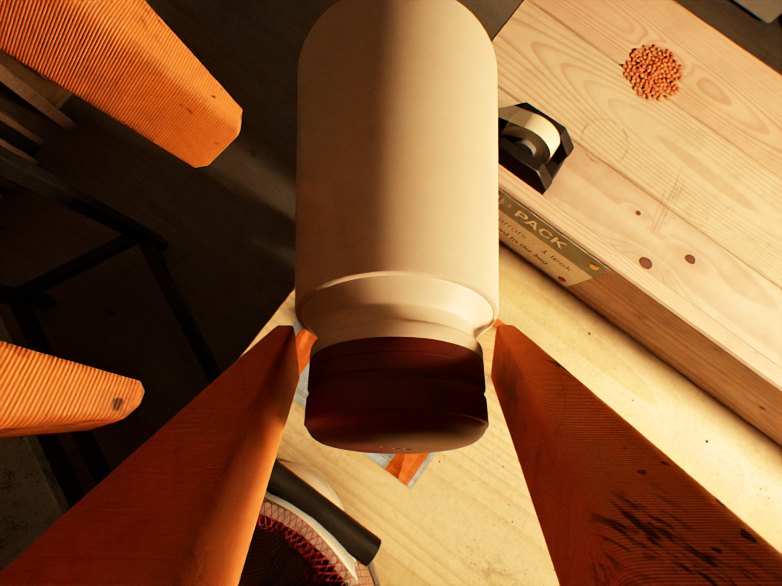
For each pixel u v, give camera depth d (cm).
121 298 125.5
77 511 5.4
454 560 45.7
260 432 7.5
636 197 52.0
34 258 125.6
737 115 54.2
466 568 45.7
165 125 7.4
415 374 7.8
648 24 55.1
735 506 48.0
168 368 123.7
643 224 51.7
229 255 128.7
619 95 53.6
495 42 53.7
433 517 46.2
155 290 126.3
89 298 125.0
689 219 52.0
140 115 7.2
